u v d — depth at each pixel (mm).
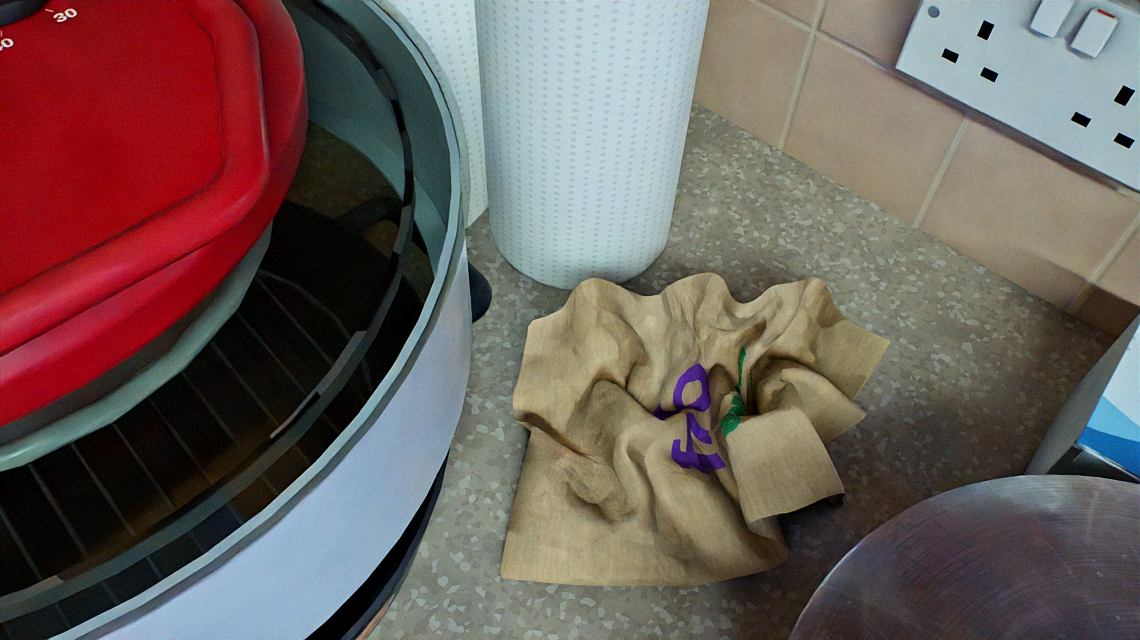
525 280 604
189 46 309
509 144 525
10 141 281
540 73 470
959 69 517
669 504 498
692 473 505
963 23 499
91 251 242
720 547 488
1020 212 579
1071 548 364
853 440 545
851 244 629
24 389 260
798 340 556
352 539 318
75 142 282
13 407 263
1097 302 583
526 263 596
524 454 534
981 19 492
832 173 659
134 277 246
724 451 509
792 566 501
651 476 500
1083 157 501
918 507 385
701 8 467
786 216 642
